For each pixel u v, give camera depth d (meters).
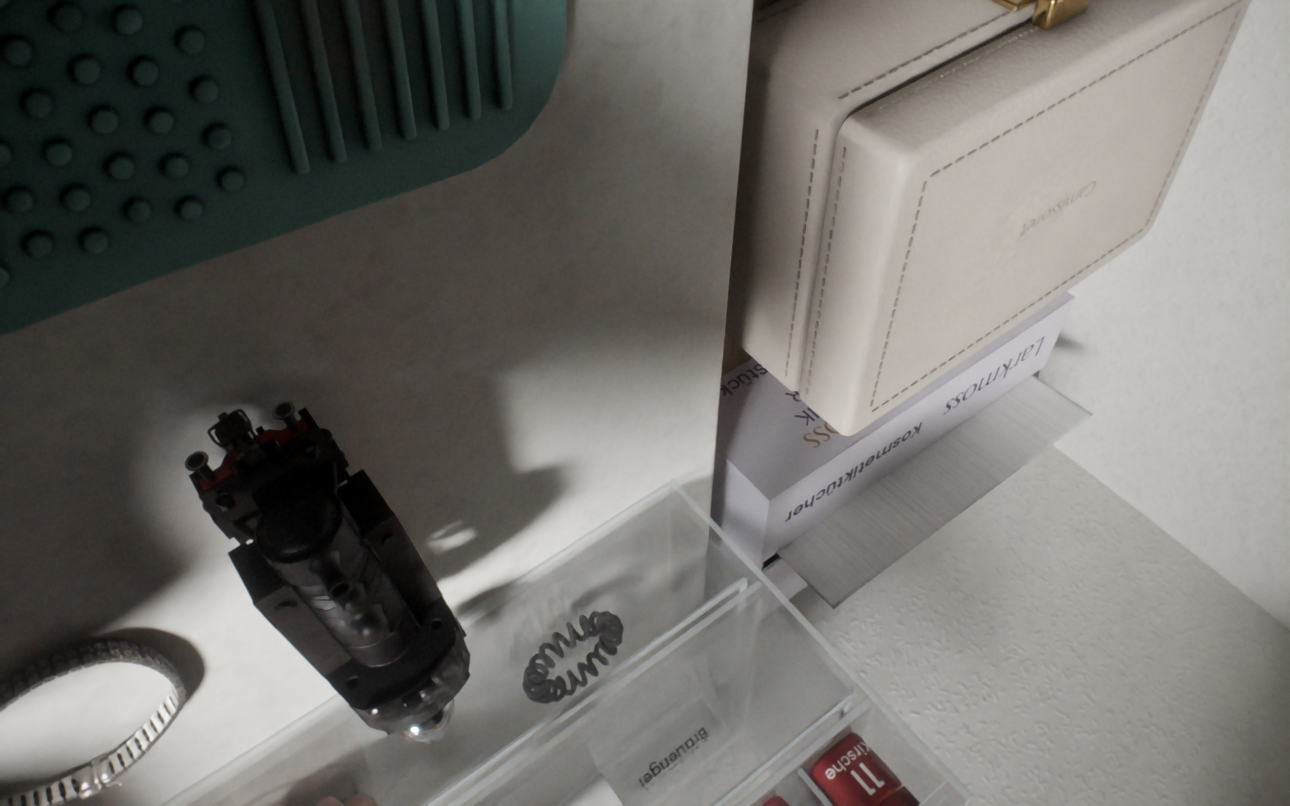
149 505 0.216
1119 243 0.411
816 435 0.434
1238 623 0.536
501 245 0.233
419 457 0.263
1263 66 0.409
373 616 0.222
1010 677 0.518
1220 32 0.342
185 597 0.241
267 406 0.219
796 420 0.440
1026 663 0.524
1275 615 0.537
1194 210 0.469
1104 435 0.583
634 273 0.271
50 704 0.234
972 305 0.355
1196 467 0.538
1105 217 0.382
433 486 0.275
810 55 0.301
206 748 0.285
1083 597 0.549
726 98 0.250
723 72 0.243
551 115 0.217
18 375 0.177
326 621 0.224
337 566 0.201
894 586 0.556
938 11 0.314
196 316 0.193
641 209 0.256
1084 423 0.592
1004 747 0.493
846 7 0.318
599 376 0.291
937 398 0.457
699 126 0.250
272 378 0.215
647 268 0.273
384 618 0.224
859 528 0.461
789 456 0.426
